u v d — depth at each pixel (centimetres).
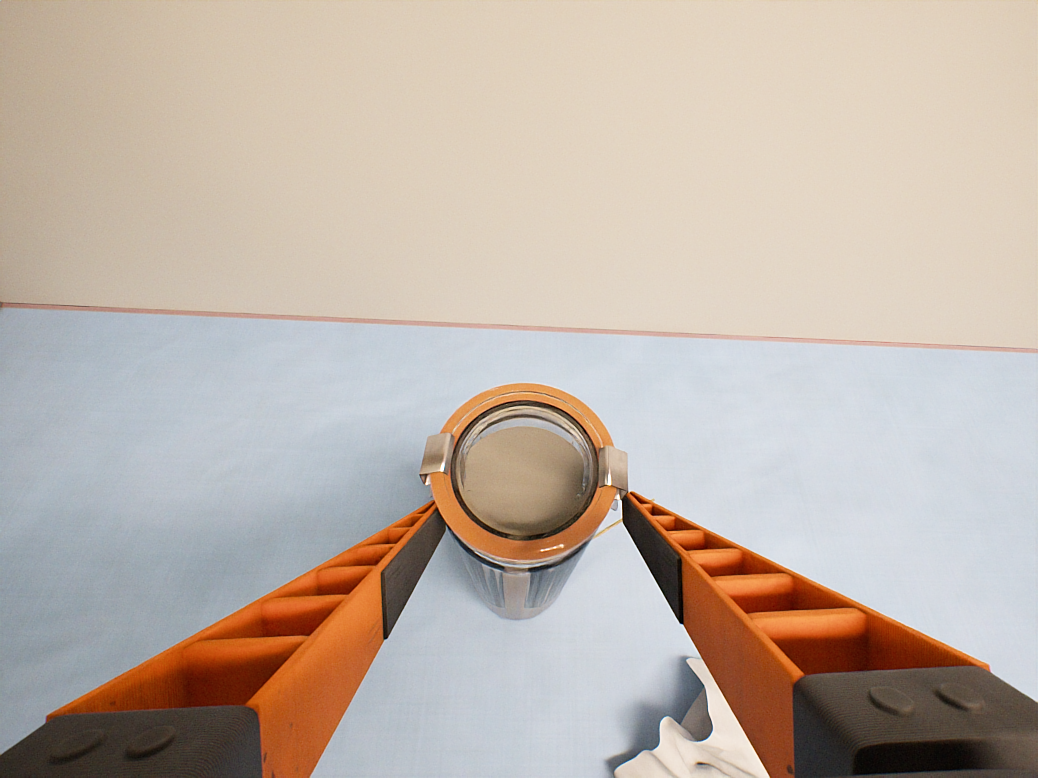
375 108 28.8
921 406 44.7
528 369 44.2
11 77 27.5
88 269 40.6
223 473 37.4
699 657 32.7
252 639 7.8
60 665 30.3
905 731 5.2
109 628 31.5
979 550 37.9
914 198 33.9
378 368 43.2
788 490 39.5
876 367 46.8
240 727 5.8
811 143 30.5
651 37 25.5
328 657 8.1
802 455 41.3
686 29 25.1
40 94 28.3
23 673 30.0
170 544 34.4
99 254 39.1
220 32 25.4
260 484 37.1
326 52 26.2
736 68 26.7
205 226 36.6
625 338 46.7
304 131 30.1
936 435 43.2
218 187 33.6
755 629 7.5
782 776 6.6
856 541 37.6
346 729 29.5
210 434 39.0
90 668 30.3
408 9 24.5
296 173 32.6
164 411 39.8
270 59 26.5
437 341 45.2
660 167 32.0
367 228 36.6
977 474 41.4
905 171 32.1
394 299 43.6
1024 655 34.1
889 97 28.0
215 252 38.8
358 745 29.1
